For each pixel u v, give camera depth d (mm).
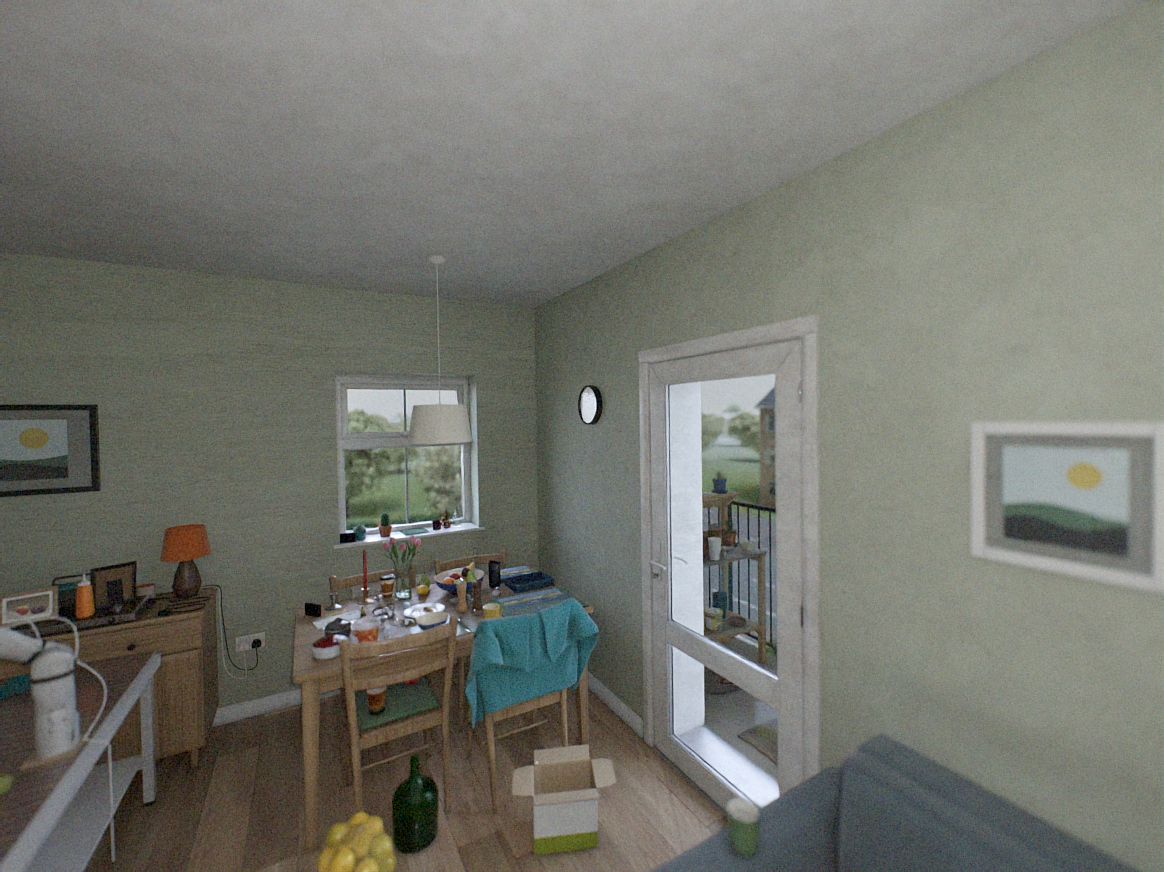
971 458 1325
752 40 1146
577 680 2434
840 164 1653
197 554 2672
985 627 1327
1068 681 1184
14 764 1552
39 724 1559
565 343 3425
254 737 2769
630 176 1783
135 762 2241
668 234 2356
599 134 1516
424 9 1045
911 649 1493
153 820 2200
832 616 1717
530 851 2012
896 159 1498
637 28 1105
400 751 2633
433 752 2621
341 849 1583
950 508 1393
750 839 1300
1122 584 1084
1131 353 1081
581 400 3193
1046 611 1216
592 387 3047
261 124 1438
